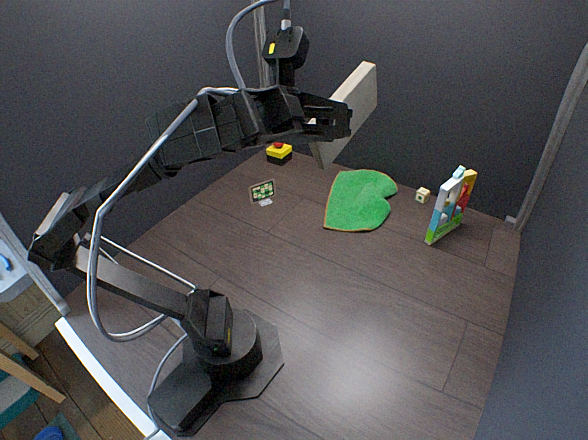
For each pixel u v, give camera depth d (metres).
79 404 1.183
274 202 1.001
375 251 0.827
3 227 0.530
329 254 0.827
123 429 1.119
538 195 0.750
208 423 0.517
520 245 0.796
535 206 0.755
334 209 0.956
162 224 0.946
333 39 0.878
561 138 0.634
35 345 1.392
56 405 1.167
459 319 0.656
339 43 0.876
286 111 0.328
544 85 0.616
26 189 0.570
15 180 0.542
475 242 0.830
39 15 0.469
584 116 0.500
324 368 0.598
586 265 0.331
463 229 0.872
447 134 0.854
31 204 0.591
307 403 0.546
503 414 0.392
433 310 0.681
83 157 0.672
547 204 0.631
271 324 0.669
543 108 0.647
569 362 0.282
